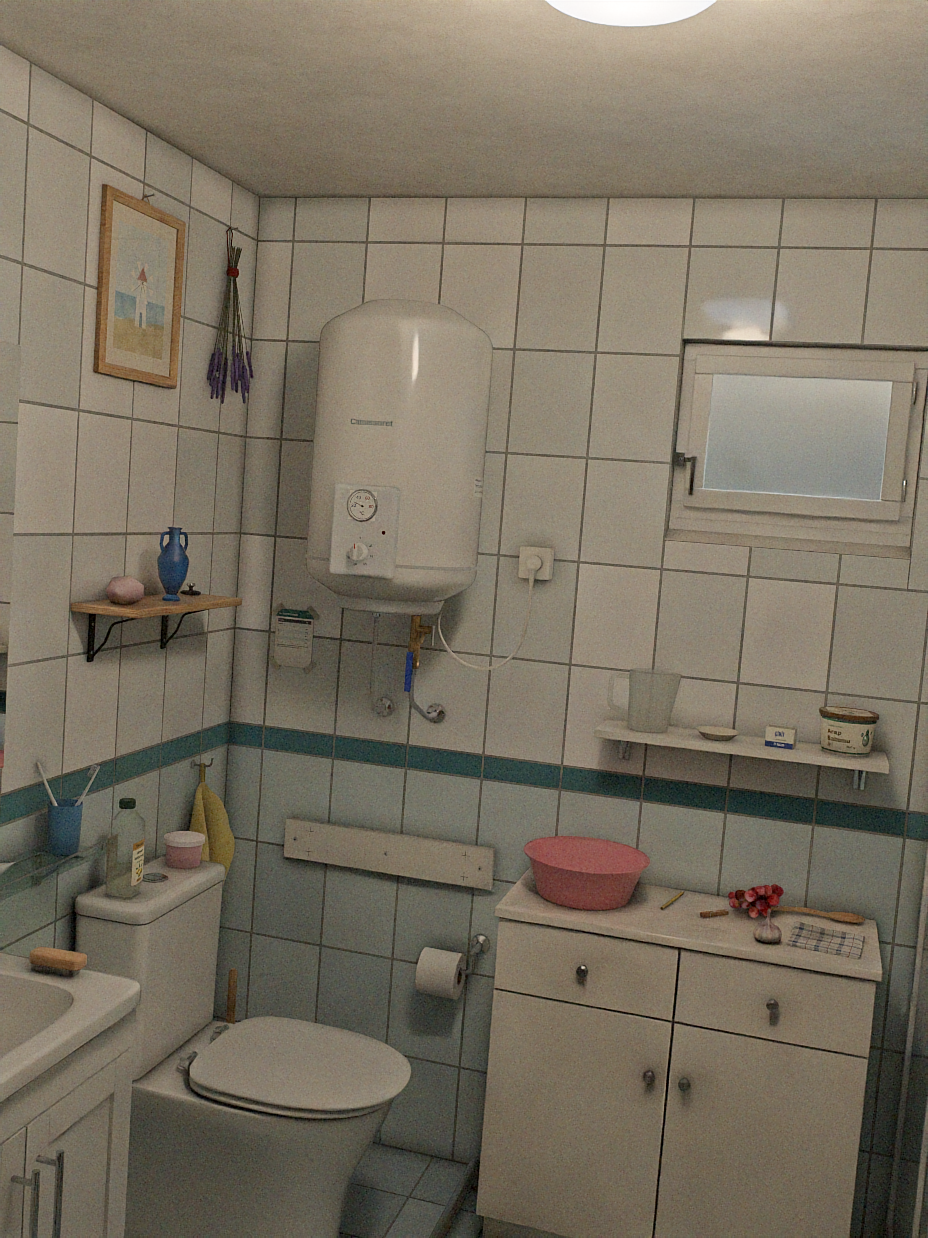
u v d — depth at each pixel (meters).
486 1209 2.778
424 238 3.029
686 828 2.937
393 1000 3.181
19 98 2.217
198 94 2.353
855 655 2.803
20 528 2.337
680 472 2.948
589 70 2.071
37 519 2.385
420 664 3.102
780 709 2.858
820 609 2.818
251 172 2.908
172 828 3.021
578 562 2.972
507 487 3.009
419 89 2.231
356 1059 2.680
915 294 2.719
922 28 1.800
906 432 2.776
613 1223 2.695
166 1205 2.660
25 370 2.306
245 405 3.180
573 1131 2.708
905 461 2.802
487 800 3.074
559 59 2.031
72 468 2.480
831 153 2.430
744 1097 2.596
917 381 2.785
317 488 2.763
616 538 2.941
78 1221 1.960
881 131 2.274
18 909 2.446
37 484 2.375
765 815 2.883
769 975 2.565
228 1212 2.614
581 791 3.006
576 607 2.979
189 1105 2.556
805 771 2.850
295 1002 3.261
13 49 2.178
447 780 3.101
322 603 3.167
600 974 2.668
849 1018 2.525
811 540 2.866
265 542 3.202
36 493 2.374
